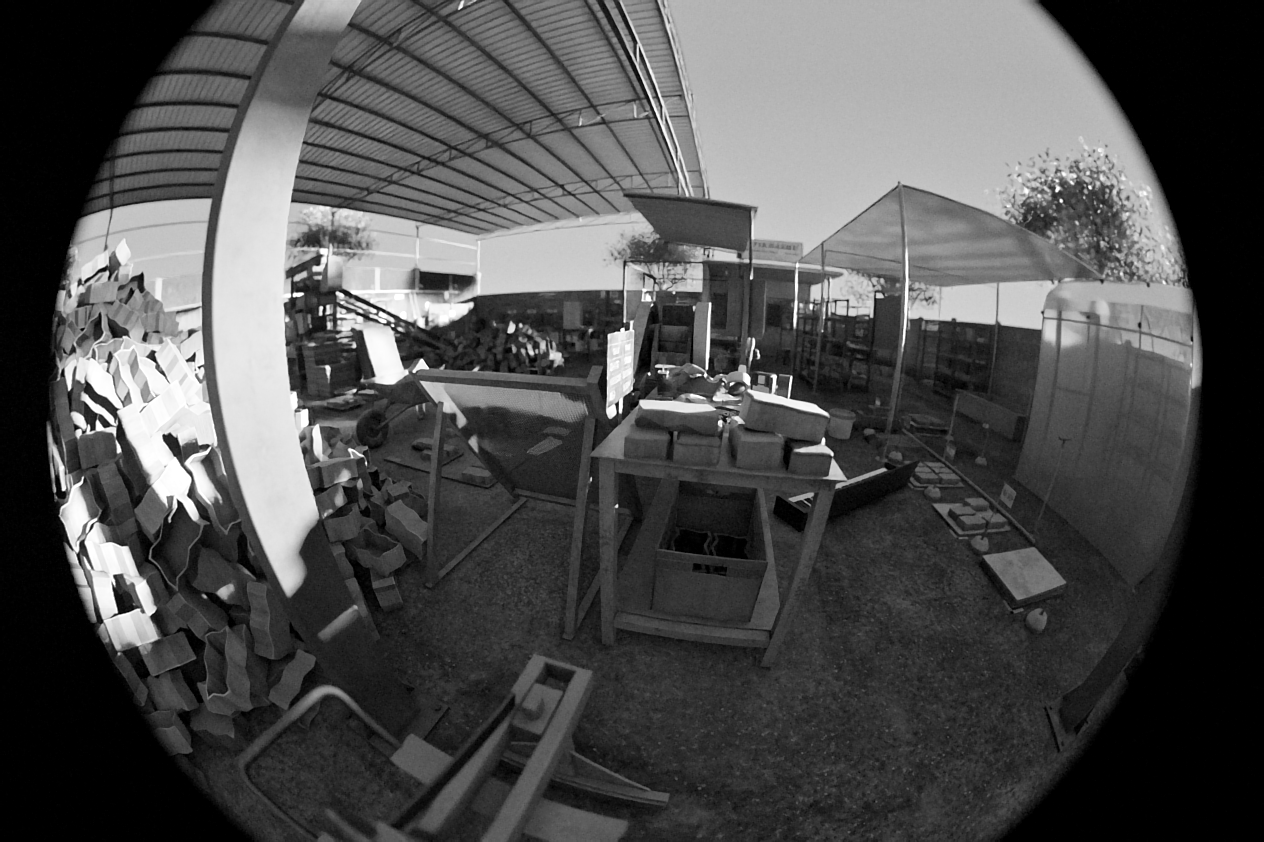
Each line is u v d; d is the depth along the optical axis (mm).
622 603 1194
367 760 481
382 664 646
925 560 1431
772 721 783
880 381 7591
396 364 5363
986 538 1445
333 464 1400
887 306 5097
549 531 1775
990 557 1201
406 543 1415
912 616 1084
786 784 537
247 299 361
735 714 836
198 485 561
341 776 373
